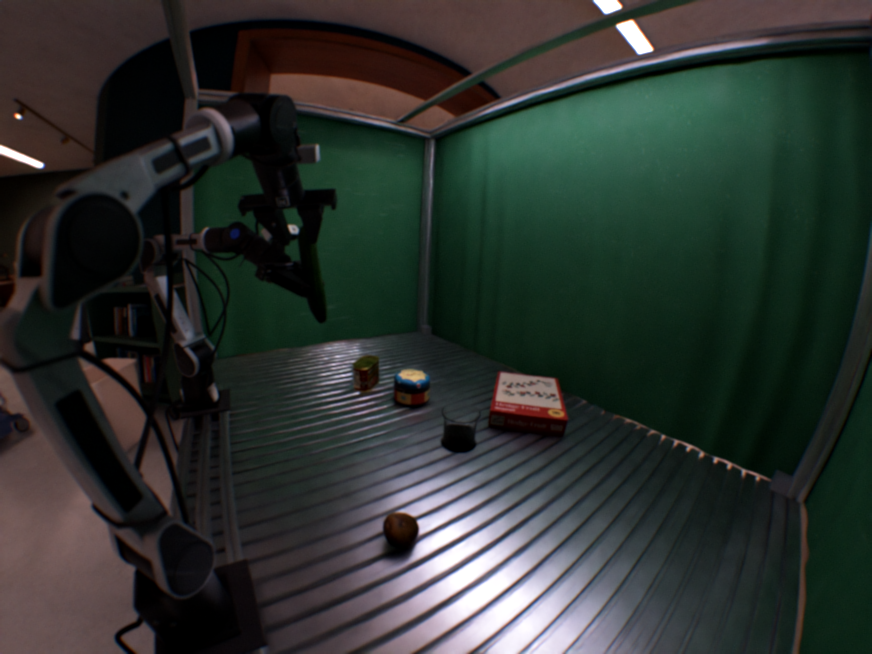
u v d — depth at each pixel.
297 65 1.882
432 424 0.755
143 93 1.479
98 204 0.123
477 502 0.507
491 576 0.364
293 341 1.225
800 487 0.407
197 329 0.955
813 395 0.416
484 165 1.119
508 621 0.298
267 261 0.563
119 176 0.143
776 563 0.297
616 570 0.356
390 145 1.250
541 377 0.940
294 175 0.365
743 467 0.535
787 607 0.226
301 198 0.404
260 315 1.119
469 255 1.258
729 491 0.477
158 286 0.585
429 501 0.505
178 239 0.562
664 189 0.633
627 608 0.296
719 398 0.587
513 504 0.504
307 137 1.039
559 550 0.414
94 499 0.146
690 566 0.348
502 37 1.780
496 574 0.366
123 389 1.337
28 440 1.104
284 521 0.423
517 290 1.084
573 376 0.938
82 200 0.113
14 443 1.029
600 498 0.507
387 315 1.474
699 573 0.323
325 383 0.937
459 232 1.292
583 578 0.351
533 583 0.350
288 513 0.446
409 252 1.449
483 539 0.428
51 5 0.620
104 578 0.646
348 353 1.210
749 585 0.279
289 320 1.195
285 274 0.546
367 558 0.381
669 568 0.343
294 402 0.802
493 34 1.754
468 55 2.062
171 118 1.548
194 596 0.202
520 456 0.640
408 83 2.298
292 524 0.421
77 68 1.242
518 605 0.319
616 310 0.795
